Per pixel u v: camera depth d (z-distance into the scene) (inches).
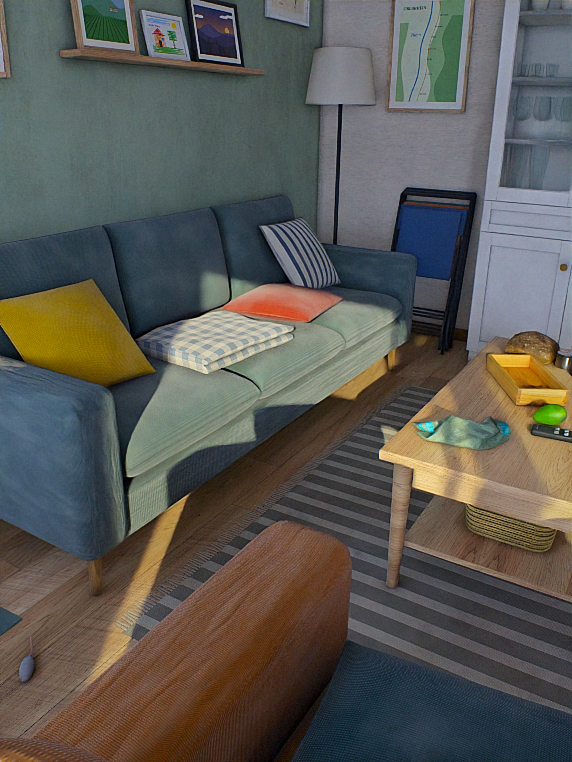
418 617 65.79
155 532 79.10
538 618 65.68
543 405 73.90
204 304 103.45
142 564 73.35
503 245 123.61
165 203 112.69
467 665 59.87
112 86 97.14
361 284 125.20
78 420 57.52
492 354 83.69
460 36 129.27
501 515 66.65
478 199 138.25
